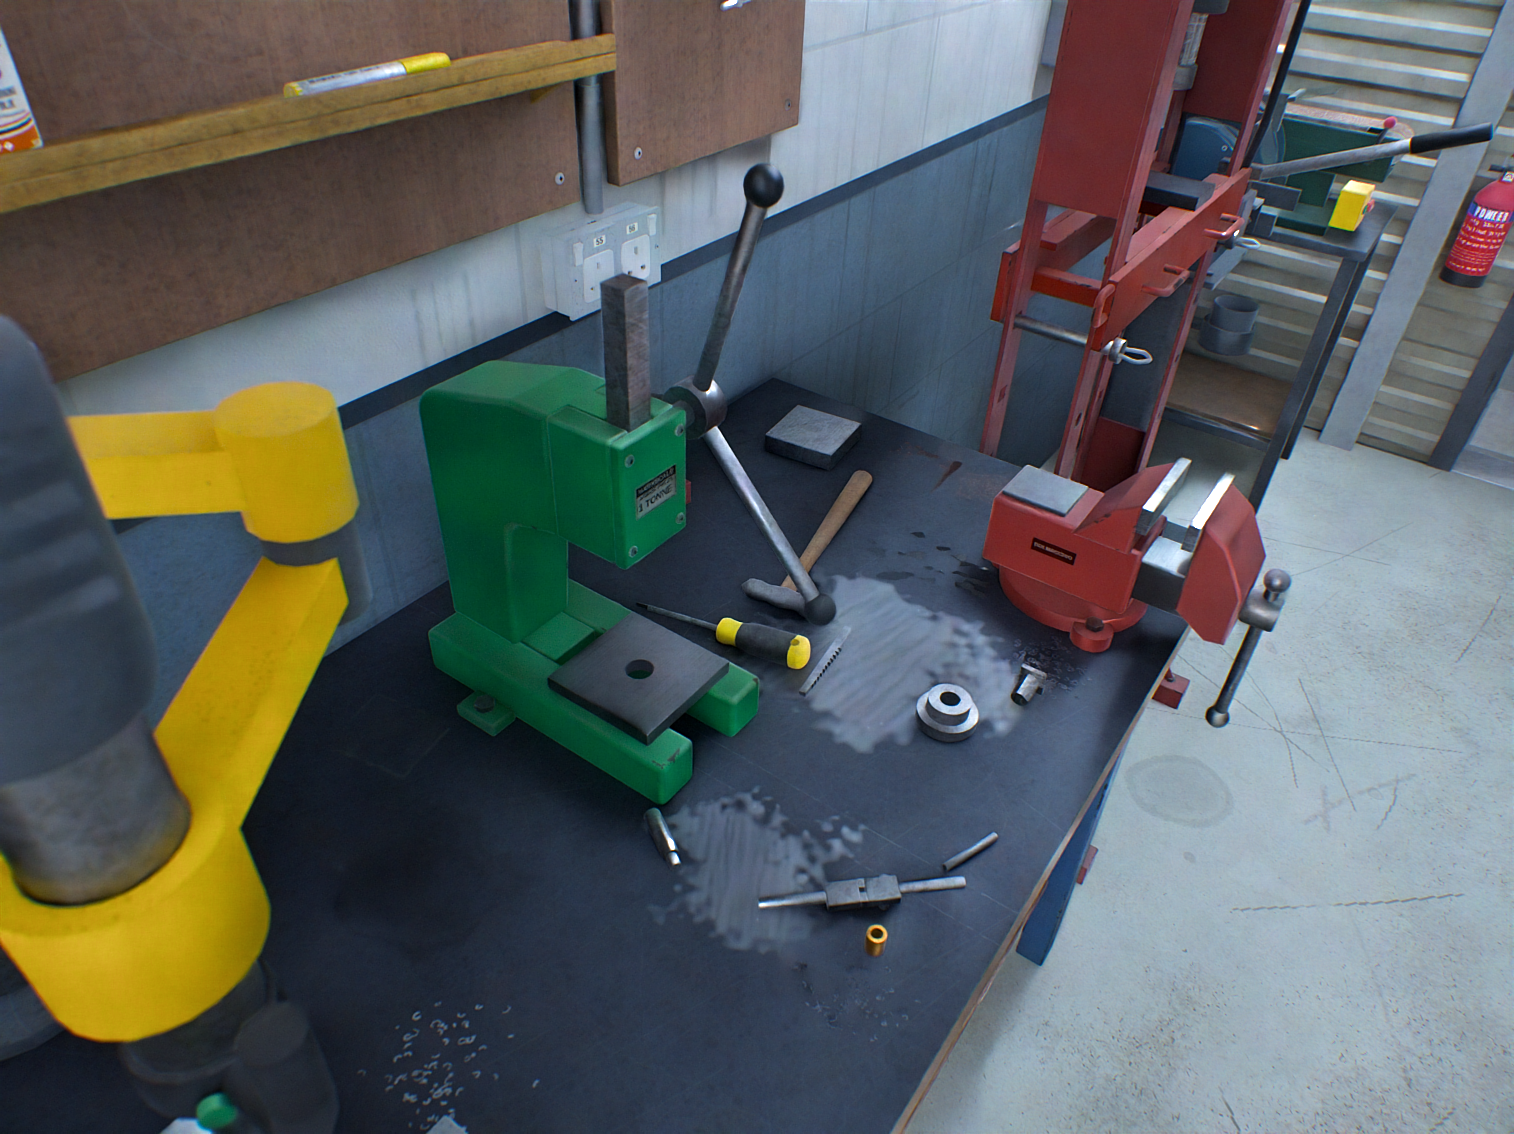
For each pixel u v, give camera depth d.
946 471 1.387
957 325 2.141
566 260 1.070
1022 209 2.194
